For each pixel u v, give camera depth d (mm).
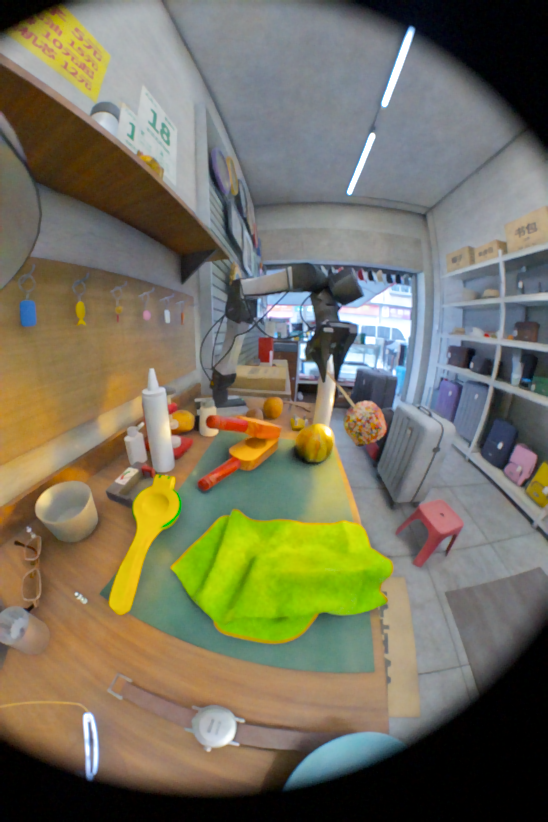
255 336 2460
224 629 131
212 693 64
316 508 297
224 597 166
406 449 916
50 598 134
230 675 82
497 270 685
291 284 431
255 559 207
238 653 104
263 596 151
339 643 91
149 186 288
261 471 415
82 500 301
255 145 1289
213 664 94
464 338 1177
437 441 730
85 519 241
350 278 325
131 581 164
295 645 103
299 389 3334
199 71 459
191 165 675
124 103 242
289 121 899
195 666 92
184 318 769
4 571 141
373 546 732
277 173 1726
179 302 689
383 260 2144
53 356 304
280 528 262
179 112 468
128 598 150
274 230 2611
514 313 634
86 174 212
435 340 2010
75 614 126
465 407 1208
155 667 87
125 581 159
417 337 2345
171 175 553
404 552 620
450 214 1077
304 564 191
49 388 301
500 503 505
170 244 596
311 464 420
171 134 475
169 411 473
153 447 408
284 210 2447
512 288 595
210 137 691
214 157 682
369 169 1231
